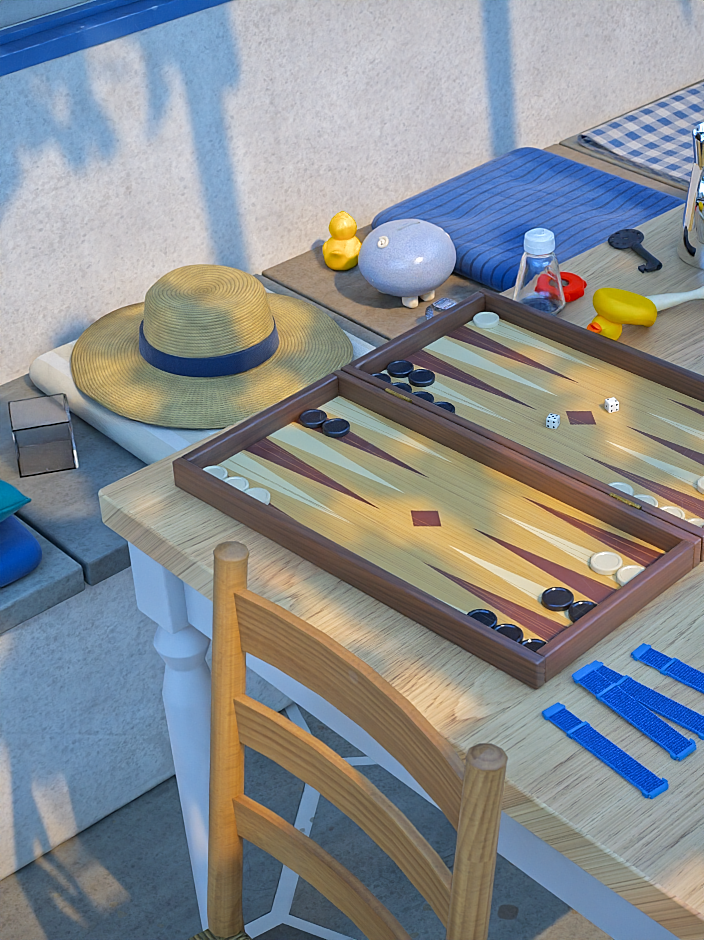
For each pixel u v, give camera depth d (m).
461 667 1.556
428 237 2.671
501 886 2.335
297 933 2.285
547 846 1.505
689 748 1.448
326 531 1.725
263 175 2.779
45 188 2.512
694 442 1.824
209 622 1.828
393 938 1.478
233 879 1.664
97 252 2.620
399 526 1.726
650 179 3.070
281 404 1.878
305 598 1.649
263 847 1.619
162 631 1.895
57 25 2.459
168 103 2.599
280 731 1.531
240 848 1.654
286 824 1.584
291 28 2.699
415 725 1.358
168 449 2.346
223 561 1.490
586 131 3.198
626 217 2.860
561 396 1.911
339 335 2.564
